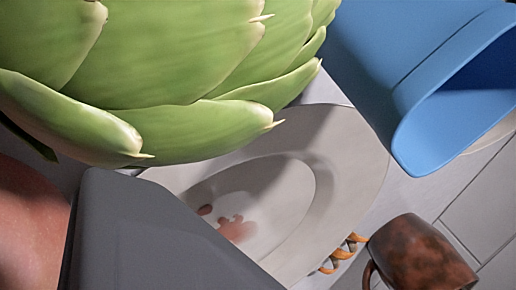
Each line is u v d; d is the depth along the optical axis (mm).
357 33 177
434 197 562
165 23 95
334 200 388
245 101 117
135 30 95
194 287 62
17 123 119
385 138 168
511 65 196
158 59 99
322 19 124
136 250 62
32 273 166
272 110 131
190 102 109
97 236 60
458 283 485
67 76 97
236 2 96
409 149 208
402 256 510
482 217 580
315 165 345
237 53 103
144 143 116
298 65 127
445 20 161
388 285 529
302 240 418
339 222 417
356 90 178
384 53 168
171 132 113
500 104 202
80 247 58
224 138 120
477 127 204
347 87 184
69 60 95
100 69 100
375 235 540
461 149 204
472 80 209
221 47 101
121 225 64
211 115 113
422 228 524
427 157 207
